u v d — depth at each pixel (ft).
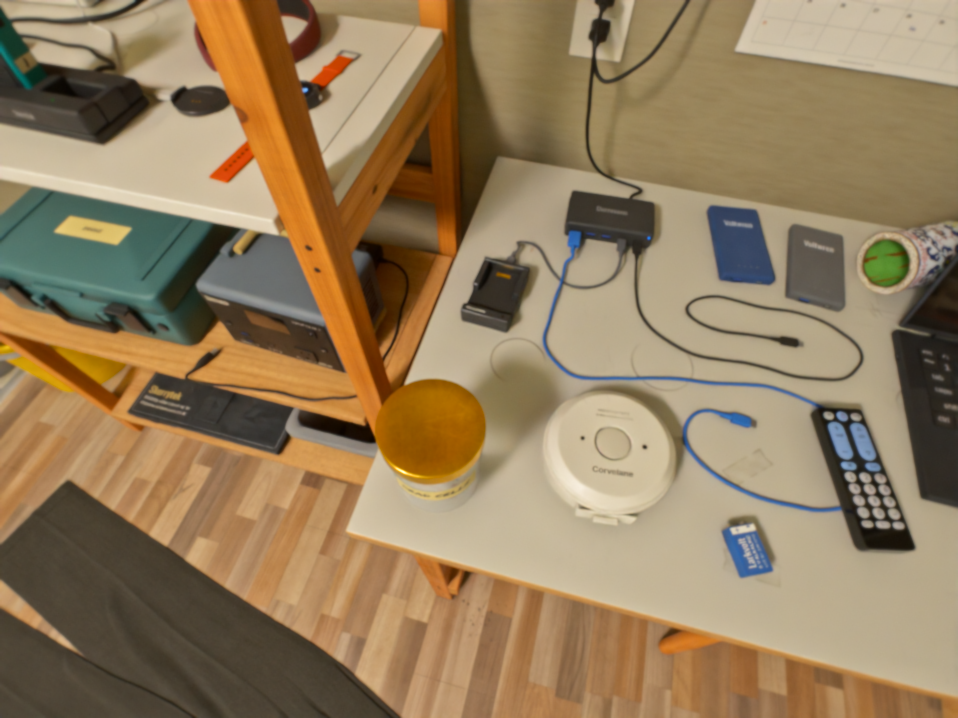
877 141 2.120
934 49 1.782
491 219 2.268
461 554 1.479
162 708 3.202
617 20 1.982
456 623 3.533
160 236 2.595
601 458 1.509
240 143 1.565
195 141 1.568
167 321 2.529
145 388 3.960
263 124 1.131
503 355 1.867
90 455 4.169
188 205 1.412
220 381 2.631
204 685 3.285
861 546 1.452
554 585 1.436
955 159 2.095
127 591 3.584
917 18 1.721
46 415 4.364
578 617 3.565
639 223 2.128
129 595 3.573
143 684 3.287
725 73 2.055
